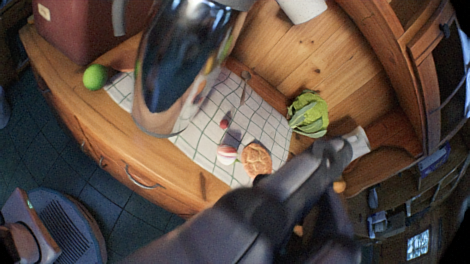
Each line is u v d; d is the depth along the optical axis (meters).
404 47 0.134
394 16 0.112
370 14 0.179
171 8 0.115
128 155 0.236
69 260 0.261
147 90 0.185
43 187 0.373
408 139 0.328
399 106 0.419
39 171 0.499
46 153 0.593
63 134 0.743
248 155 0.360
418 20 0.076
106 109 0.249
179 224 0.927
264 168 0.364
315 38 0.441
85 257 0.339
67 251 0.288
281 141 0.468
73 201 0.488
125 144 0.242
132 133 0.259
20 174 0.348
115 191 0.817
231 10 0.123
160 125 0.242
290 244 0.101
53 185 0.544
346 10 0.300
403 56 0.148
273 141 0.448
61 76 0.208
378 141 0.480
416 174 0.401
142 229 0.781
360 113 0.557
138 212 0.831
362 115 0.558
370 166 0.495
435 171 0.299
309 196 0.052
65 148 0.717
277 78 0.603
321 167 0.062
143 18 0.355
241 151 0.369
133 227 0.757
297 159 0.067
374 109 0.511
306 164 0.063
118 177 0.643
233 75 0.517
